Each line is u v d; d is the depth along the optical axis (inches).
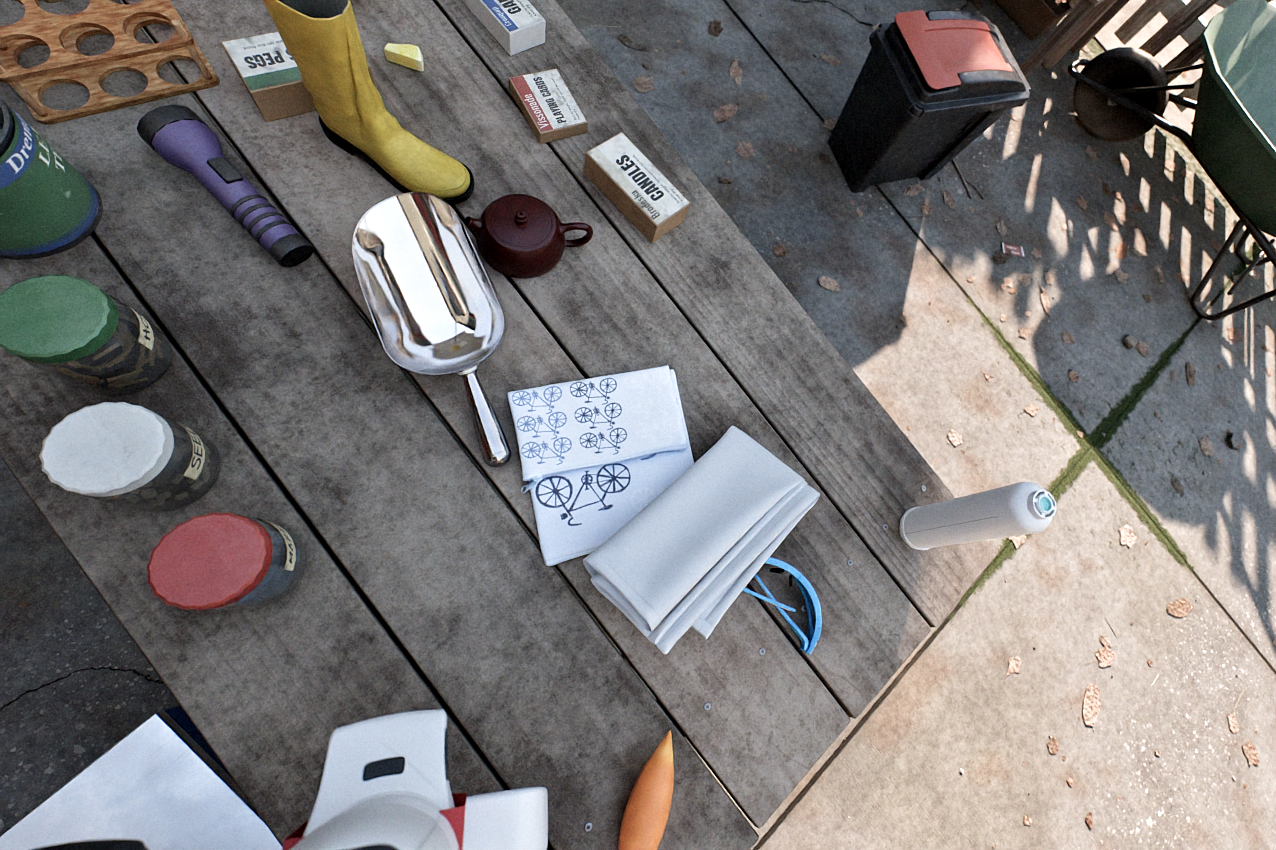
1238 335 98.08
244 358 26.03
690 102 76.97
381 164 29.52
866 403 35.30
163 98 28.12
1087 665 70.73
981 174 90.24
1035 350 83.04
